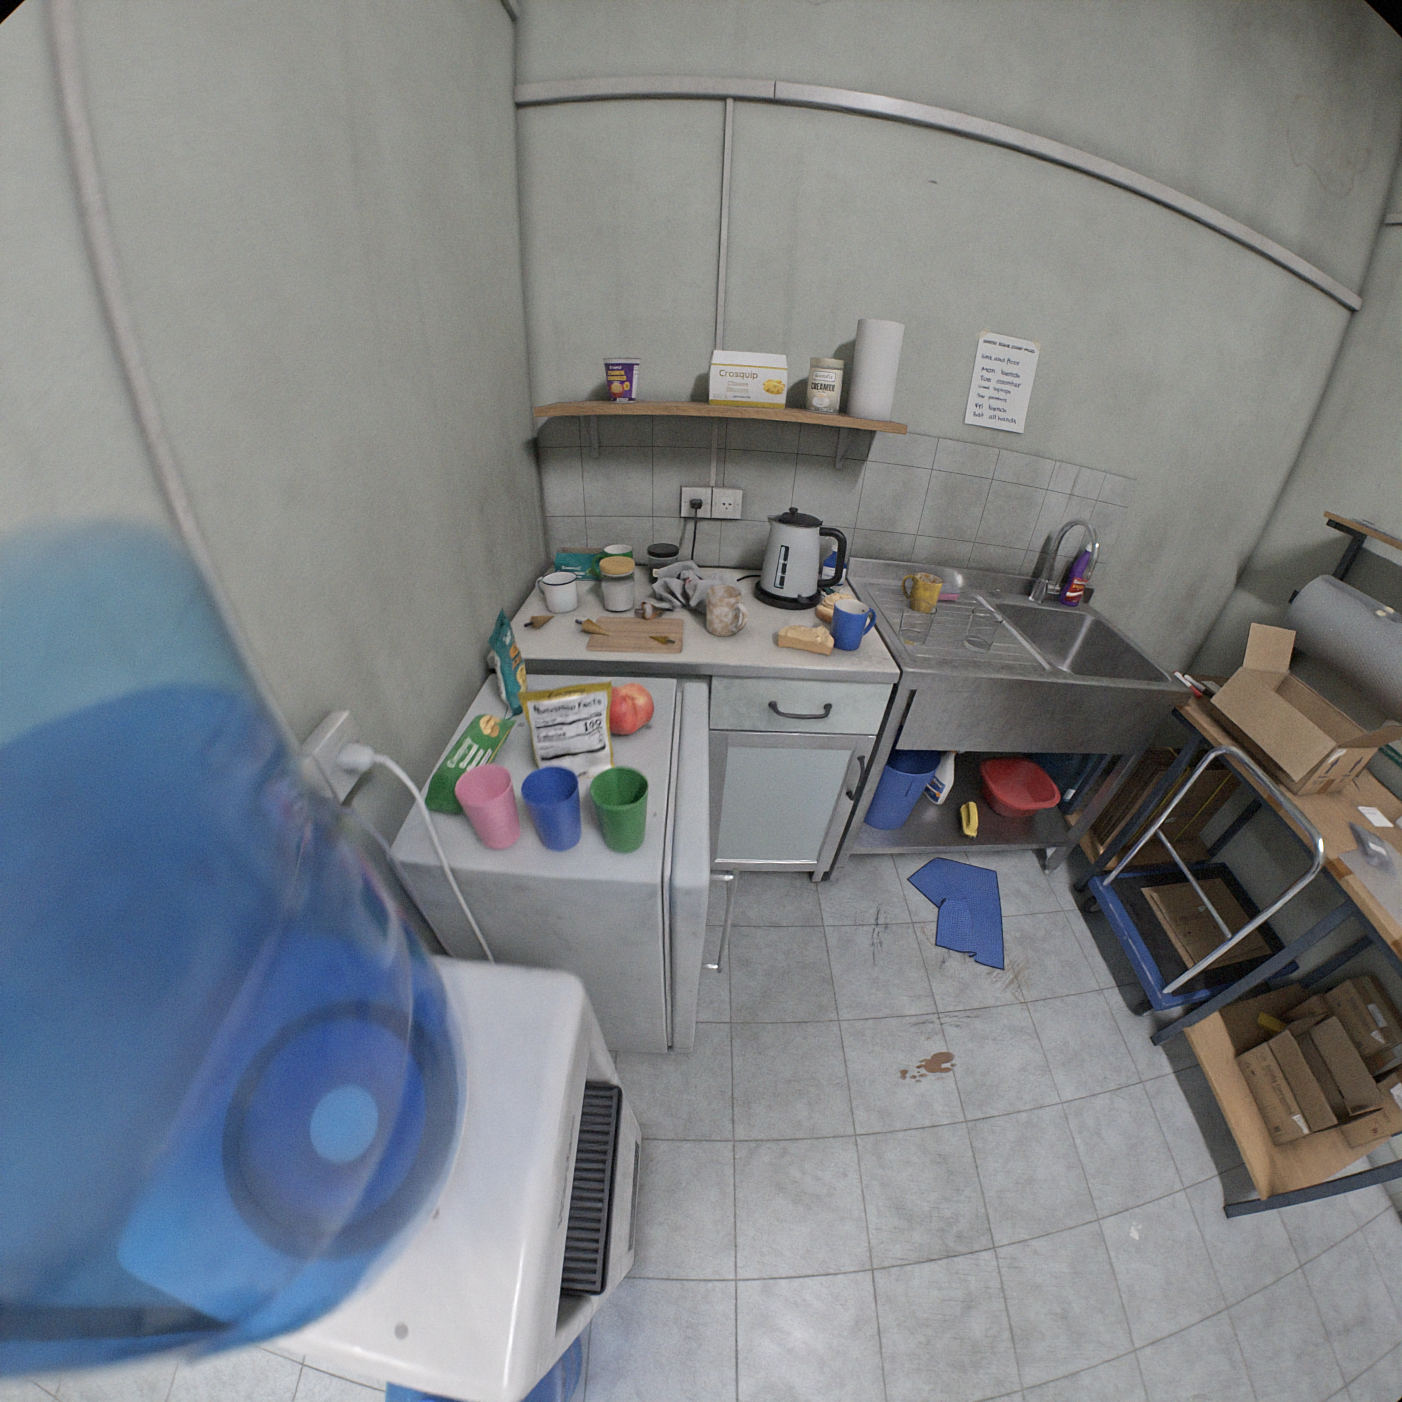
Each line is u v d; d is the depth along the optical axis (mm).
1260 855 1263
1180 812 1394
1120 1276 639
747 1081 1091
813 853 1460
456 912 692
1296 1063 693
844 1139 973
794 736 1165
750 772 1251
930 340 1058
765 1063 1128
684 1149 960
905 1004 1245
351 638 590
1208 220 725
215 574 357
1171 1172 789
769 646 1093
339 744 537
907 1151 940
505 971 384
